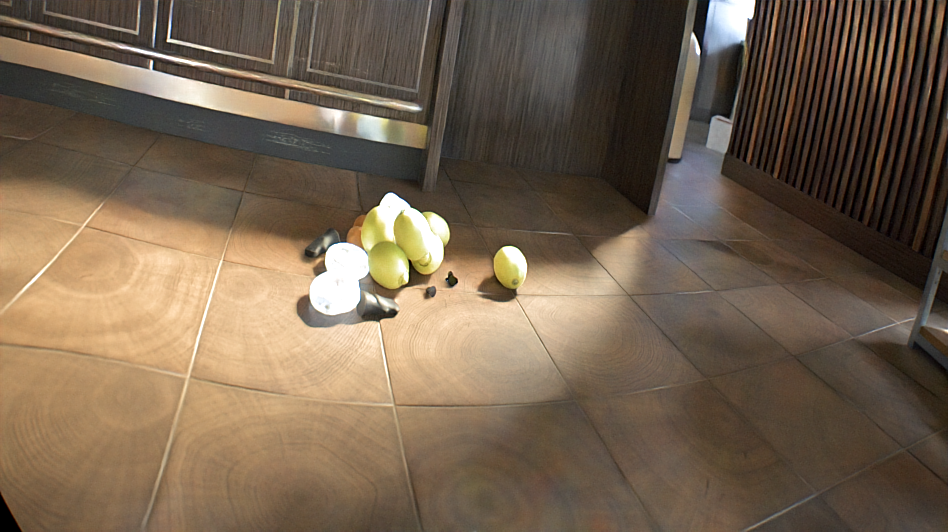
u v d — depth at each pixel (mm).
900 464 692
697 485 640
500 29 1910
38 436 416
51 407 449
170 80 1269
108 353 552
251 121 1412
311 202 1254
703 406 831
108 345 564
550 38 1982
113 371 530
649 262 1434
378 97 1421
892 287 1534
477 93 1918
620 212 1802
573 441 709
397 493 547
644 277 1331
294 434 579
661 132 1821
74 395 473
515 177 1900
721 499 613
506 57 1935
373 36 1456
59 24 1124
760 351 1040
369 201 1367
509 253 1116
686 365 958
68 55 1142
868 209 1846
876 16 1915
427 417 693
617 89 2116
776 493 624
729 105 4942
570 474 642
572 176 2091
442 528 514
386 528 492
